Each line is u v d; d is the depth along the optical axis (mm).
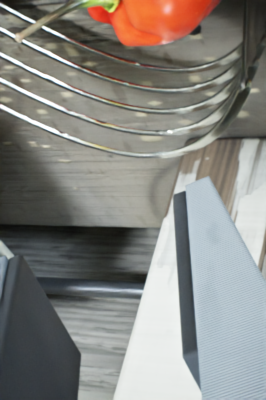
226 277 100
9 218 437
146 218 405
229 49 306
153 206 396
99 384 418
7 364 108
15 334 114
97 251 459
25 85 351
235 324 92
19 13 305
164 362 301
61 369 124
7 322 113
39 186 407
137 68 326
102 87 340
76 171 389
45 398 115
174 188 338
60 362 125
